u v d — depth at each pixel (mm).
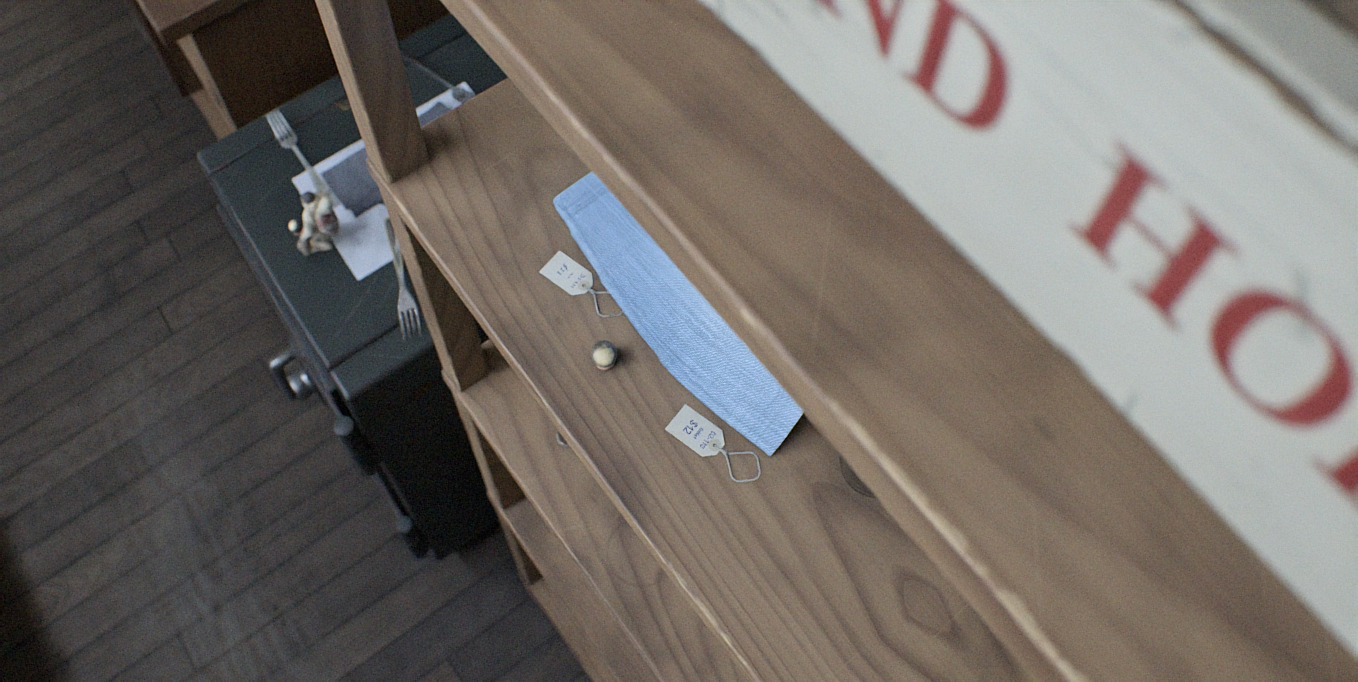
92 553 1947
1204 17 146
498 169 845
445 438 1548
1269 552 192
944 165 218
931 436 329
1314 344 158
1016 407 334
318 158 1491
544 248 808
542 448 1127
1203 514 316
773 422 725
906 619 669
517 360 760
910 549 692
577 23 416
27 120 2489
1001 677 650
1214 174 159
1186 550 310
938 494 320
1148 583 305
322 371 1387
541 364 759
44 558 1940
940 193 225
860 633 665
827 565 687
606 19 418
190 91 2370
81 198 2367
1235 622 299
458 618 1901
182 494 2011
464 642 1879
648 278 791
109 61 2584
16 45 2619
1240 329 170
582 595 1421
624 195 388
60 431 2073
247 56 1550
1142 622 300
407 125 801
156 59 2585
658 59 407
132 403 2107
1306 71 139
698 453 725
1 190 2381
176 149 2438
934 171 222
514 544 1616
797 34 238
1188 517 316
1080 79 173
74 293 2238
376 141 792
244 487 2020
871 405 334
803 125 391
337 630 1885
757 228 368
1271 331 165
